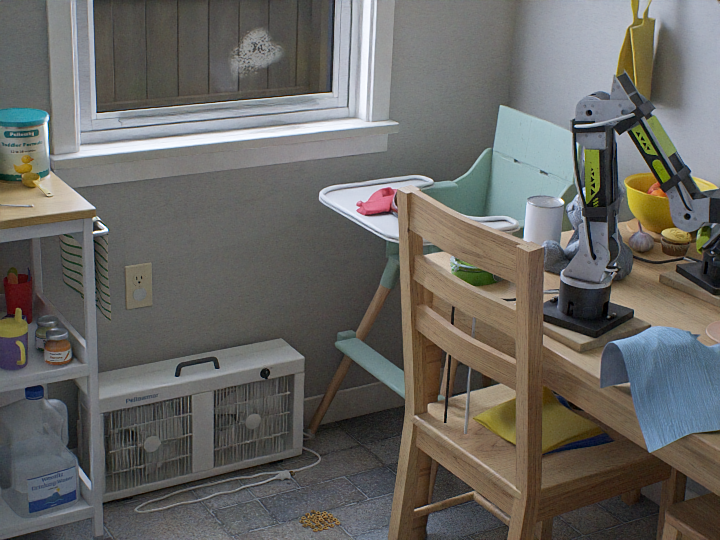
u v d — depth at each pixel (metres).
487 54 3.494
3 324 2.679
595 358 2.268
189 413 3.197
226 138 3.146
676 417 2.049
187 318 3.283
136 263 3.158
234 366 3.246
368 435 3.555
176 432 3.219
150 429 3.171
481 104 3.539
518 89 3.536
